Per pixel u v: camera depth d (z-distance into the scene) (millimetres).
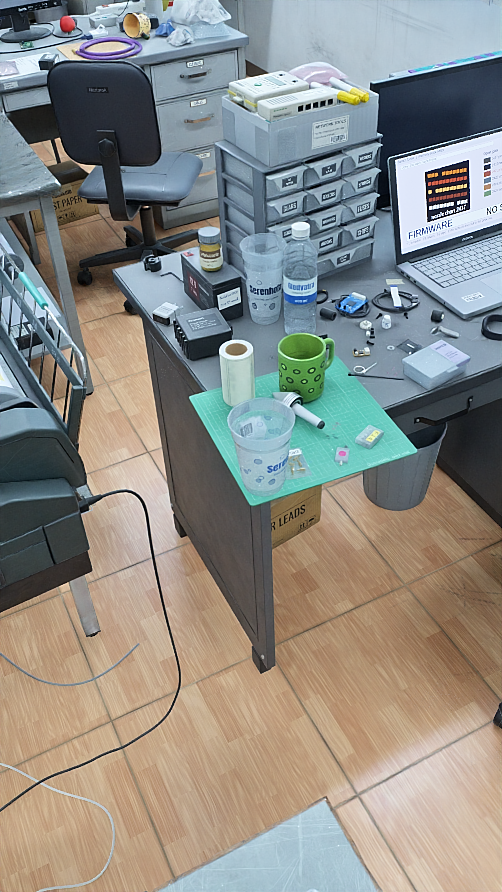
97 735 1749
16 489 1118
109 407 2606
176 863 1544
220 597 2016
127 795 1647
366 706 1777
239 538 1626
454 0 3233
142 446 2456
